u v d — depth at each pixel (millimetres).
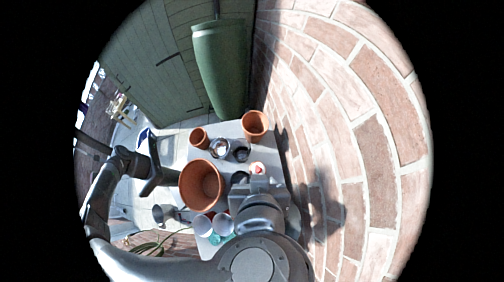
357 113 101
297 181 386
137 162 243
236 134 451
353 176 130
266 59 440
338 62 95
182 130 1270
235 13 264
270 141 458
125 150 176
